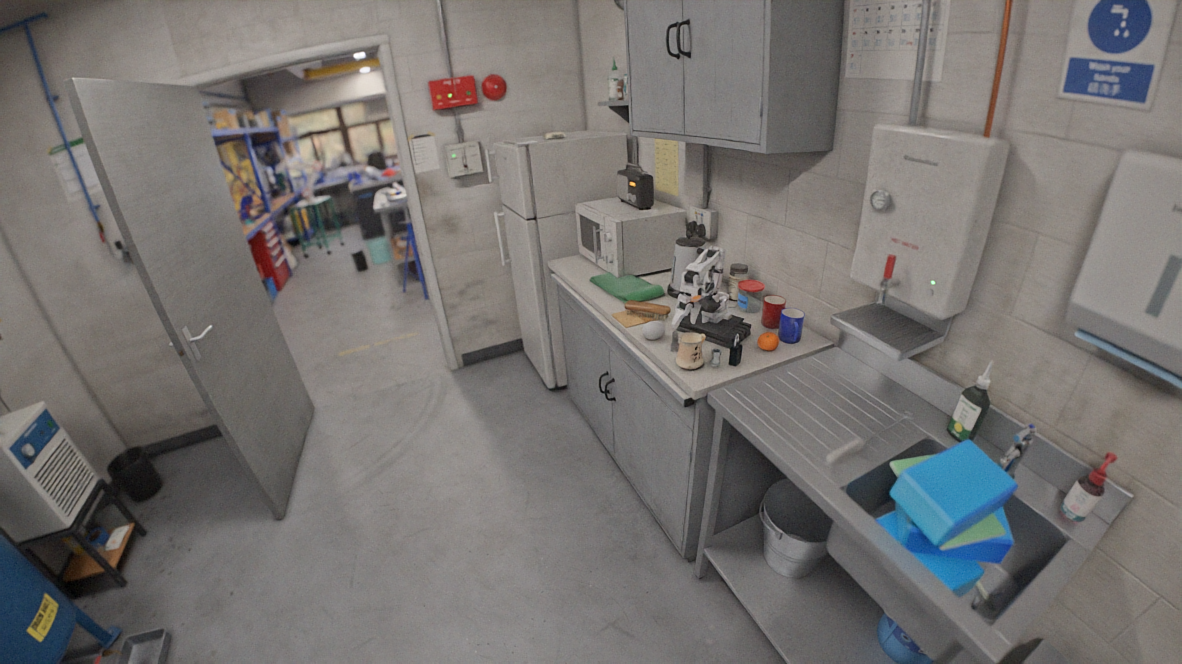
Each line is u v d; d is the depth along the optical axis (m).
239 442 1.872
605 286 1.944
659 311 1.643
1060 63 0.613
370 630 1.616
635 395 1.793
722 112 1.246
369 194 6.283
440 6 2.104
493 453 2.461
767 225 1.591
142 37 1.618
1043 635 0.887
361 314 4.289
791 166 1.395
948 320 1.025
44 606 1.134
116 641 1.492
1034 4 0.610
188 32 1.705
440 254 2.822
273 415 2.293
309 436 2.703
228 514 2.158
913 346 1.013
